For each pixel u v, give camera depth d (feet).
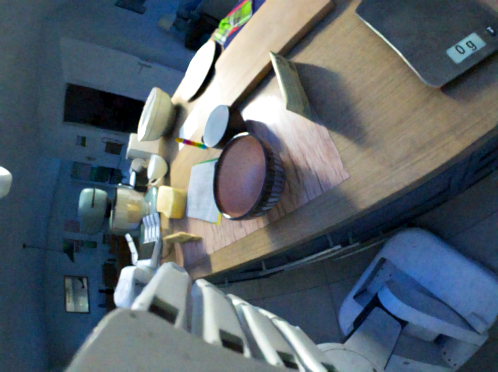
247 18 1.792
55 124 8.431
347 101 0.936
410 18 0.584
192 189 2.102
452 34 0.439
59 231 14.149
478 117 0.445
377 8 0.715
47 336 9.243
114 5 6.902
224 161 1.328
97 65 6.011
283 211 1.180
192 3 8.464
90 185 17.579
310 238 1.093
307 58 1.165
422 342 1.461
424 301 1.364
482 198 1.862
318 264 4.092
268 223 1.256
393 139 0.746
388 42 0.697
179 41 8.515
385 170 0.768
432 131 0.609
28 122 6.428
